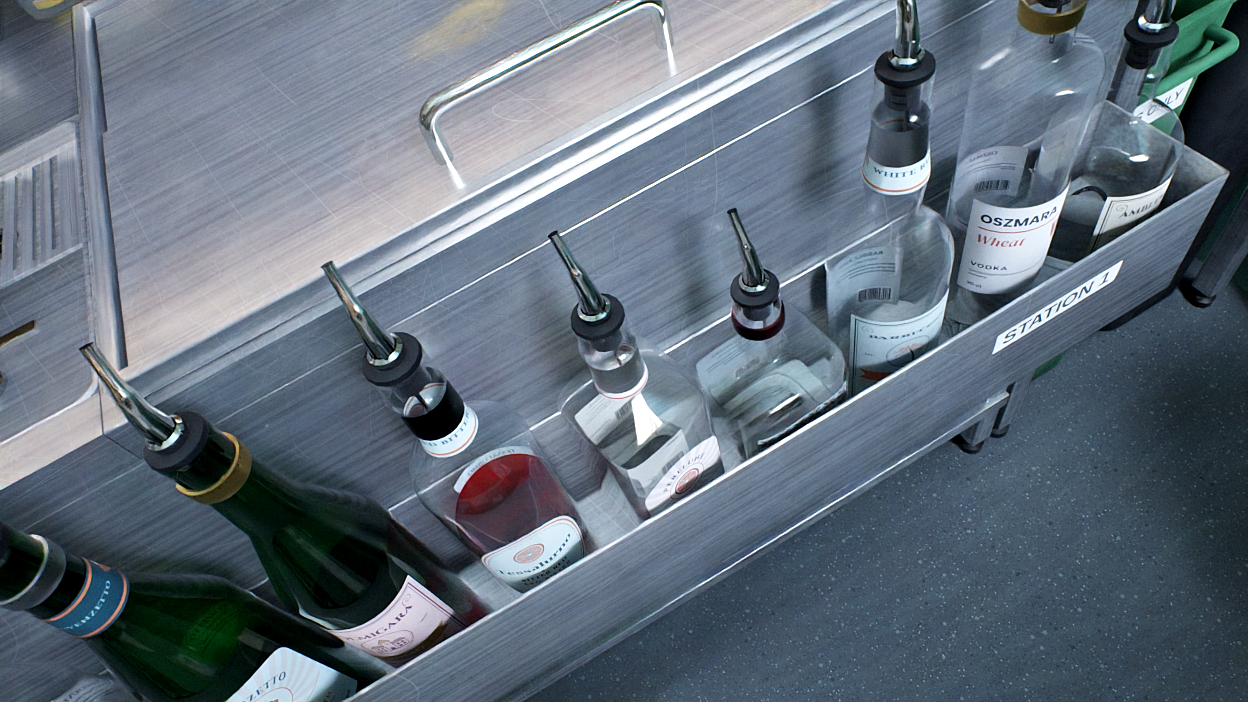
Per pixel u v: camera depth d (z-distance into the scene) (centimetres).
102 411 39.0
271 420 42.6
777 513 56.7
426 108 39.5
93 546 42.8
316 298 39.4
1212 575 94.8
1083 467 105.7
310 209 42.4
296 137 46.8
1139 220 53.9
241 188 45.0
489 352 47.0
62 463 38.1
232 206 44.2
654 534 49.4
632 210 44.4
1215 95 80.3
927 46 46.4
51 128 57.2
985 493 106.7
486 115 43.7
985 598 99.2
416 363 35.4
